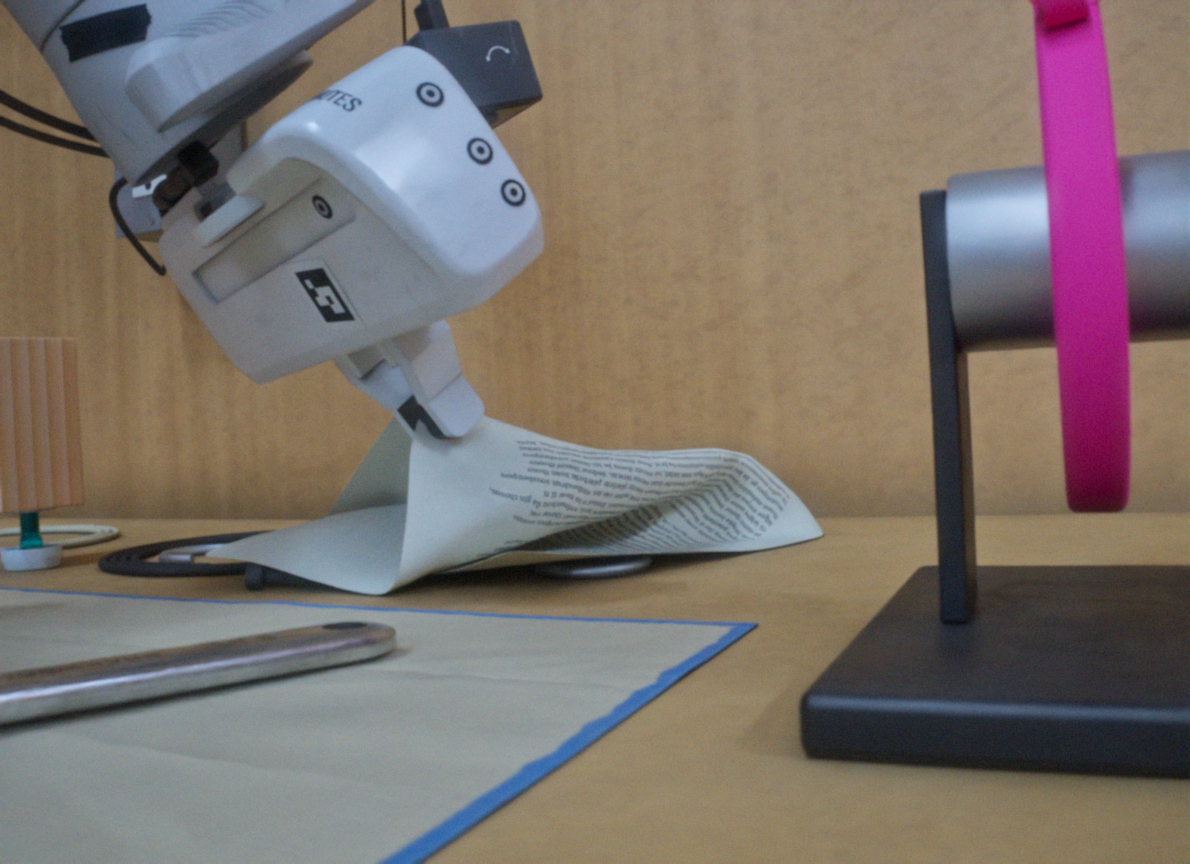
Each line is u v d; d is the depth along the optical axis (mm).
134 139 326
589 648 273
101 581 438
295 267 352
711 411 585
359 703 229
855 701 177
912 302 539
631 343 603
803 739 181
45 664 273
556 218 620
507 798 168
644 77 595
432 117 296
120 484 776
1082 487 199
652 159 595
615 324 607
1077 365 179
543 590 370
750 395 576
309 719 218
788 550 434
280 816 163
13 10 321
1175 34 482
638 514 475
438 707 224
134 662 231
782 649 263
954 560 225
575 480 400
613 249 606
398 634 300
